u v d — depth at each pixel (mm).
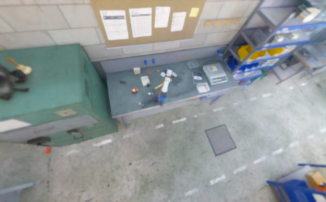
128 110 1568
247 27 1824
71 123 1264
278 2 1584
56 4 944
